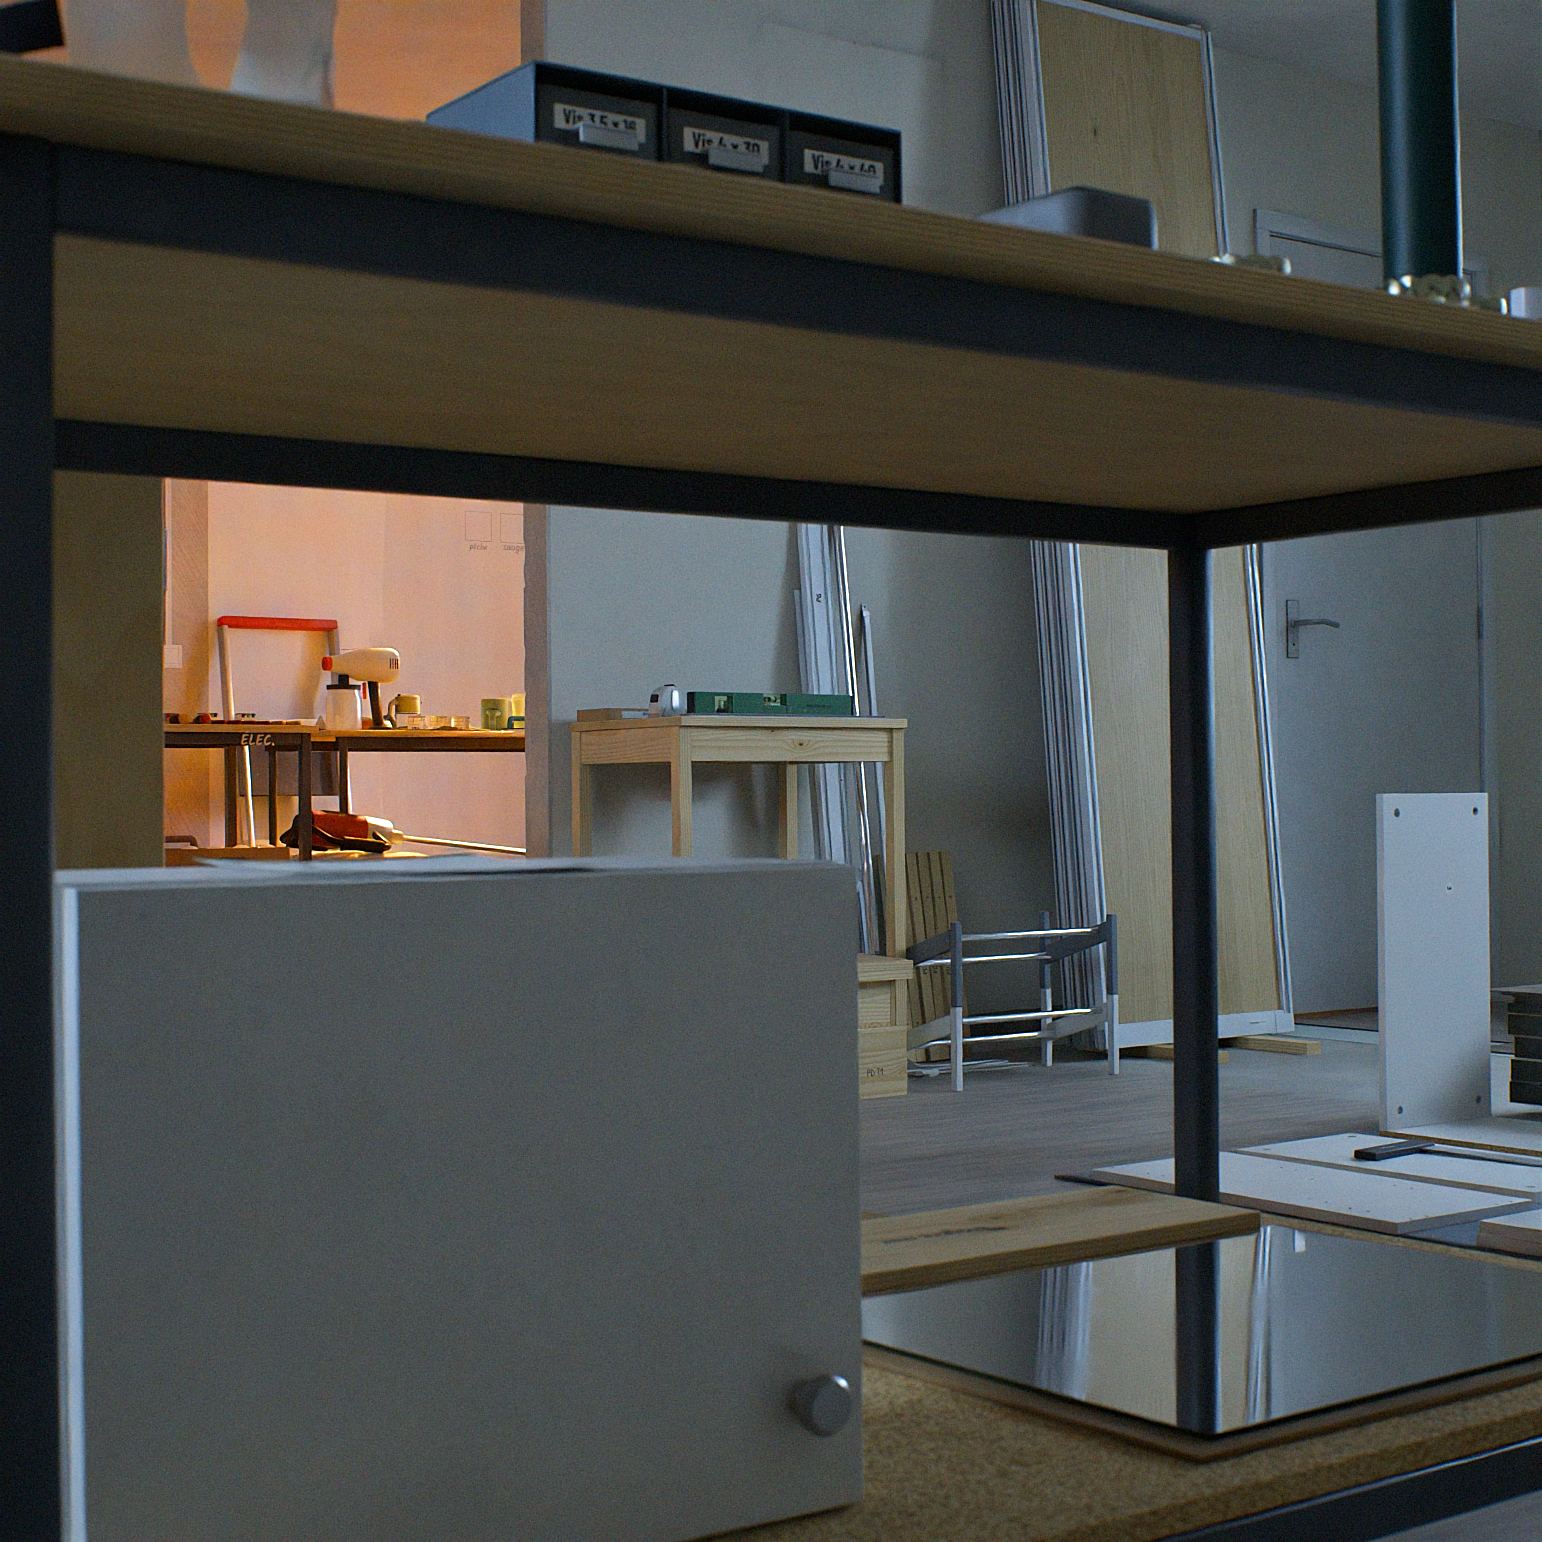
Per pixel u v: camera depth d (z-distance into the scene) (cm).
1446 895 410.8
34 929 84.1
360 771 863.3
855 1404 117.6
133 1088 96.6
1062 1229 183.2
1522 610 673.3
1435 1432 129.7
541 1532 107.2
